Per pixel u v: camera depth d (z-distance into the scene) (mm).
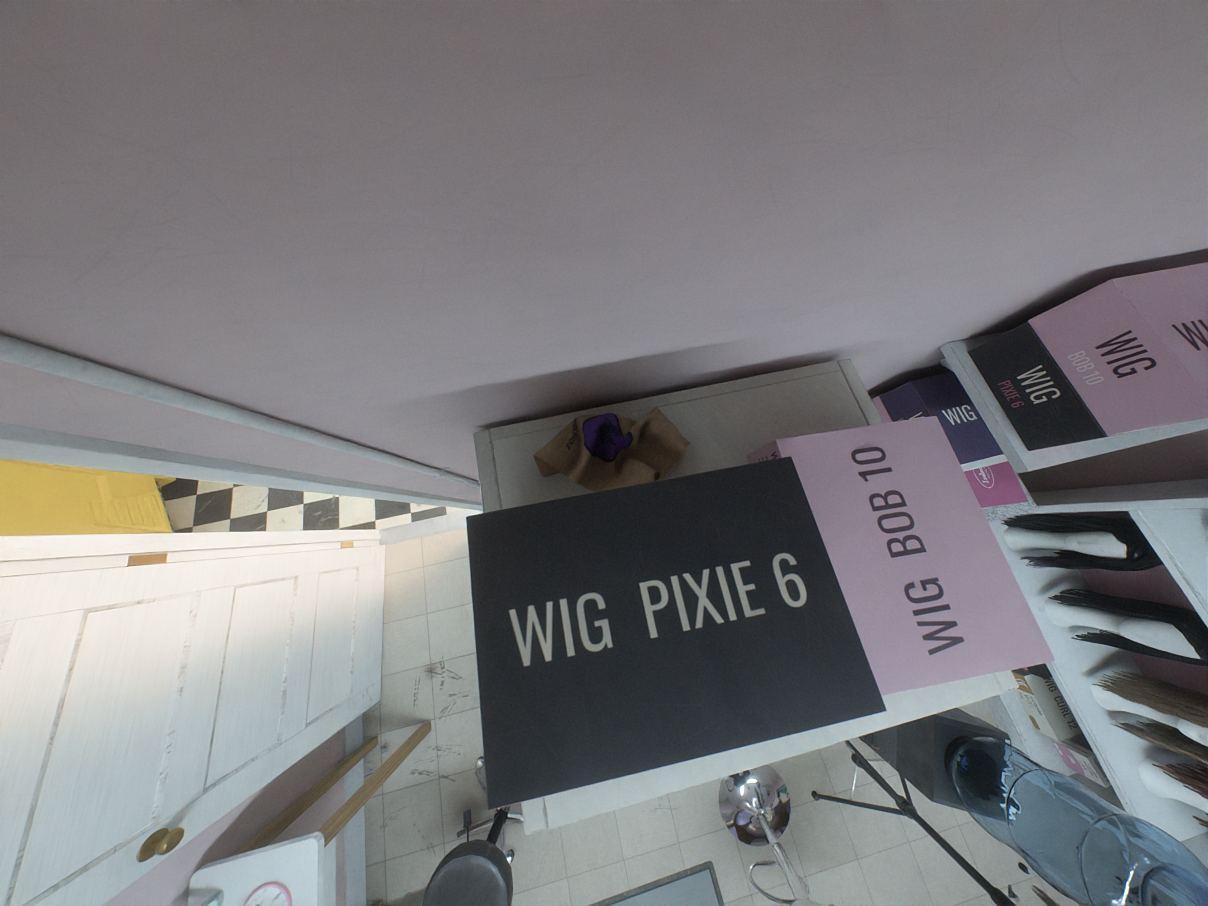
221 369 291
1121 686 1413
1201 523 1164
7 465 1535
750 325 423
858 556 388
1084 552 1415
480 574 283
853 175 242
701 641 271
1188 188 348
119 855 880
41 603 827
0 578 778
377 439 510
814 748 414
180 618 1082
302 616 1475
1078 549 1426
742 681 263
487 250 235
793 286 361
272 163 163
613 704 257
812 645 272
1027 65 196
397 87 147
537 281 273
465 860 1265
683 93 172
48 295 199
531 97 160
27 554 839
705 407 549
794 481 312
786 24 155
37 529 1495
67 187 155
